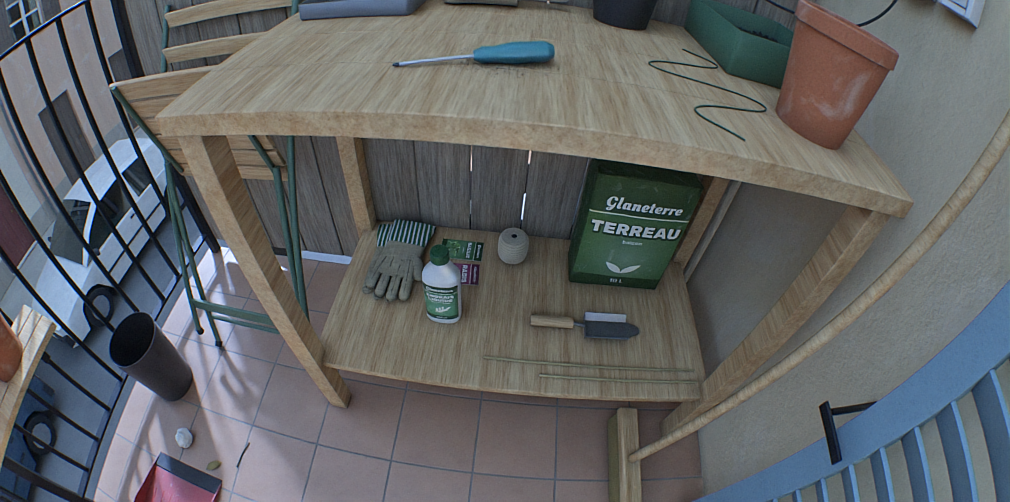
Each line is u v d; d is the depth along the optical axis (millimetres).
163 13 661
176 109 357
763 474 537
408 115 346
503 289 981
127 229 4595
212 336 1058
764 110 423
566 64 447
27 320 418
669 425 925
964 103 262
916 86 351
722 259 996
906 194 345
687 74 473
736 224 937
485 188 1013
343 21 554
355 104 353
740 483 595
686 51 547
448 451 919
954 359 229
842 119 349
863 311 376
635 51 512
